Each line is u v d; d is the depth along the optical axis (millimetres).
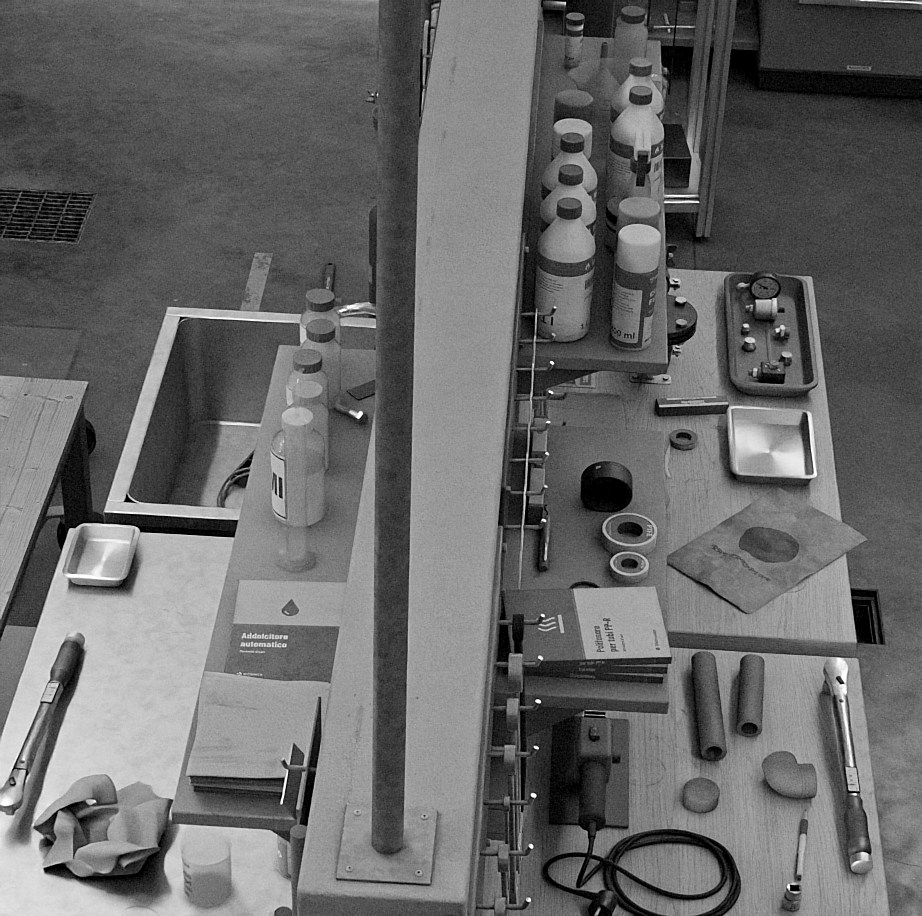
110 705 3565
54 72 7237
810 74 7264
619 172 3767
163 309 6129
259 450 3367
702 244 6501
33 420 4209
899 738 4853
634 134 3720
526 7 3751
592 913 3258
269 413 3445
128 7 7643
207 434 4591
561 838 3391
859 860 3332
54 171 6725
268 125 6996
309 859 2183
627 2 4520
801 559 3948
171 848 3321
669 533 4001
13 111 7015
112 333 6023
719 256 6450
